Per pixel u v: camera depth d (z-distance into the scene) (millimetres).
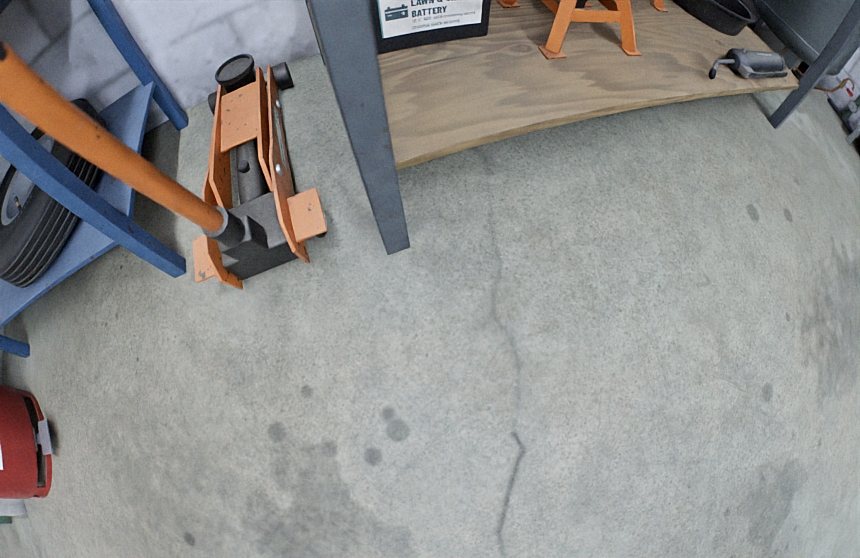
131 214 437
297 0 626
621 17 467
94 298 557
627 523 421
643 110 715
